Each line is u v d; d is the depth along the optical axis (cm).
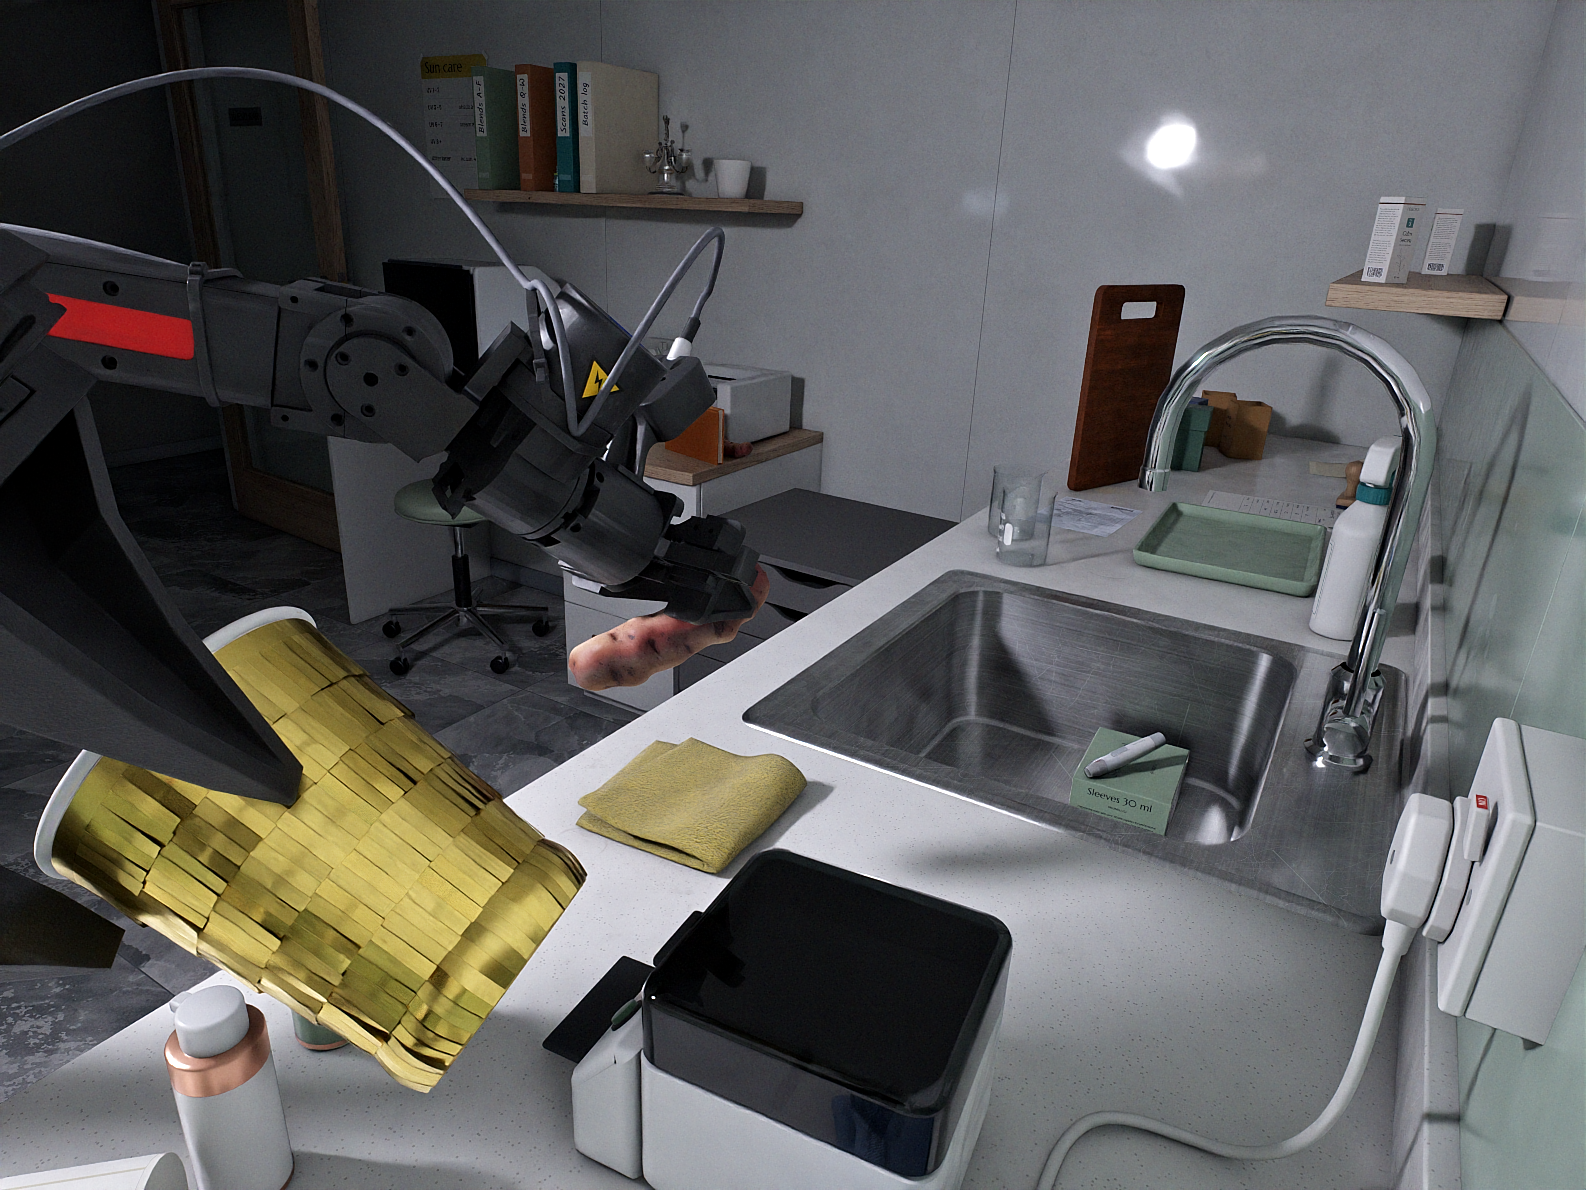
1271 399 218.2
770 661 99.1
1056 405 243.5
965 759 116.1
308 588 352.0
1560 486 57.9
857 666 98.7
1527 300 103.3
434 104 319.8
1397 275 137.9
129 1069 50.3
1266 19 198.6
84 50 442.0
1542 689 49.1
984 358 249.5
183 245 496.3
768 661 99.0
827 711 94.3
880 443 271.7
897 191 248.7
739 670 96.9
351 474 311.0
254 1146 42.3
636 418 53.4
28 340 14.1
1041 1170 47.2
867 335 264.4
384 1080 50.4
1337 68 194.9
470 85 309.7
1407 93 190.3
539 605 345.9
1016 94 227.4
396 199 342.0
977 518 148.9
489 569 370.3
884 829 72.9
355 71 334.6
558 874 22.5
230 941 20.4
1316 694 96.5
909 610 112.7
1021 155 230.8
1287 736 88.2
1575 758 37.0
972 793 77.1
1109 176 222.2
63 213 449.4
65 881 199.7
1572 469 55.7
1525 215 130.7
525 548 359.0
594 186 263.5
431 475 337.7
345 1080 50.3
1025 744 120.0
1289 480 179.8
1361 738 77.4
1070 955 61.1
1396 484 76.7
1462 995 35.6
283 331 42.4
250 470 409.9
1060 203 229.3
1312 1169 47.7
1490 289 134.1
